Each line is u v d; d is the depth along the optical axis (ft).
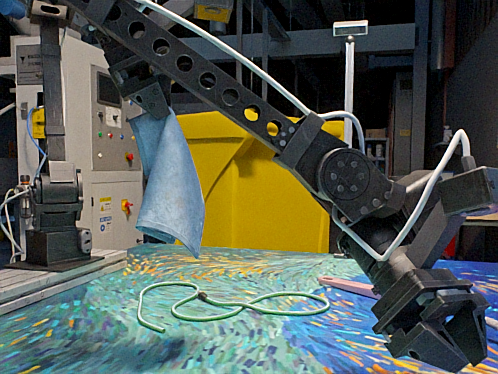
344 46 23.799
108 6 1.382
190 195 1.855
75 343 2.053
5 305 2.446
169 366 1.825
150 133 1.810
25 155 7.450
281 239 8.118
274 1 46.983
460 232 17.781
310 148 1.507
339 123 8.448
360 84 48.279
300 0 26.098
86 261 3.093
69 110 7.224
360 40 23.572
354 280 3.254
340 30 3.943
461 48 19.246
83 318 2.389
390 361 1.891
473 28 16.858
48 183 2.857
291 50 24.522
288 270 3.552
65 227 3.006
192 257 4.025
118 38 1.435
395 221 1.611
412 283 1.351
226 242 7.356
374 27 23.350
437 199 1.534
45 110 2.959
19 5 8.312
